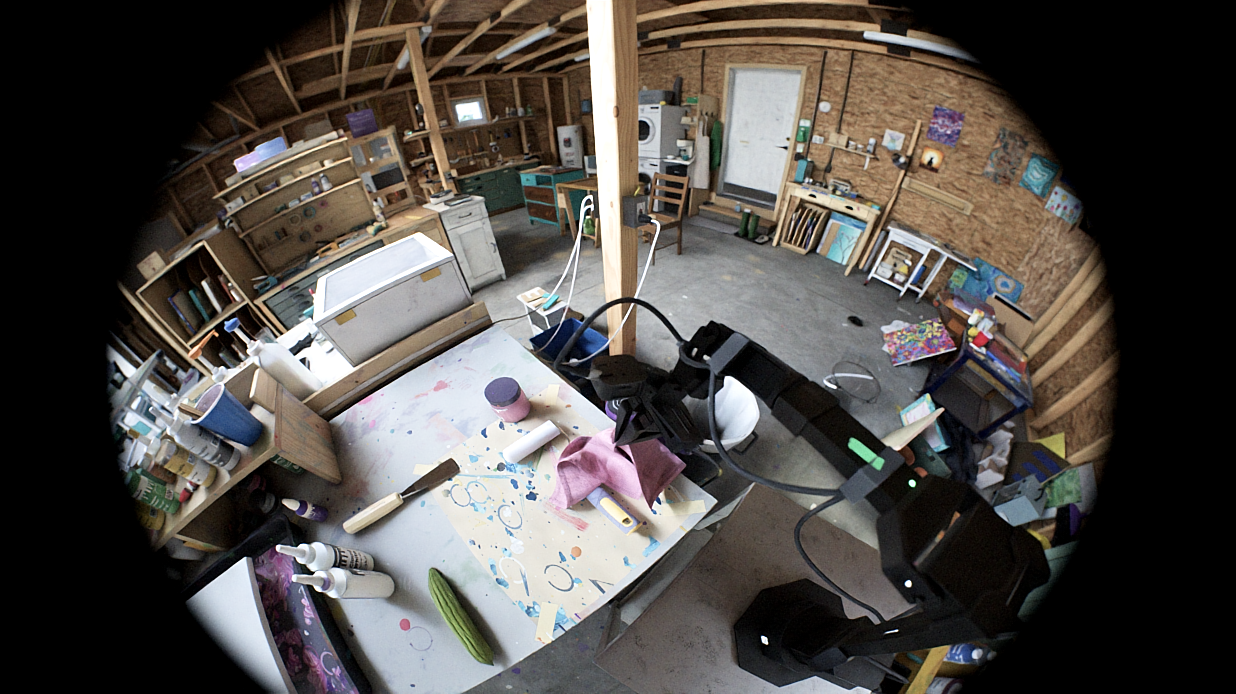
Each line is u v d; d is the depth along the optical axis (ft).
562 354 0.837
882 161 6.349
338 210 5.484
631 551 1.315
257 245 4.246
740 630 1.063
